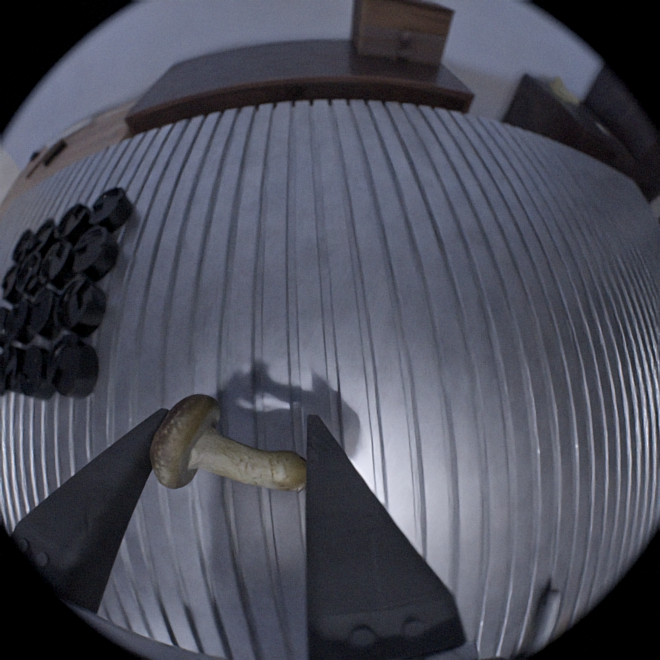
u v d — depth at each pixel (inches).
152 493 7.73
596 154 21.78
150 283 10.96
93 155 14.39
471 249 11.33
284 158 12.95
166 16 15.71
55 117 21.96
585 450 8.34
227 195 12.03
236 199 12.35
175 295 10.26
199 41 21.42
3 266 11.15
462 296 10.52
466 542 7.42
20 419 7.91
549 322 10.28
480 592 6.83
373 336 9.89
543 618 4.95
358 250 11.18
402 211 12.43
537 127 27.59
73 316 8.83
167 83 19.92
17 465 7.03
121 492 2.24
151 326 9.81
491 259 11.63
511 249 11.56
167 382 9.13
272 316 10.05
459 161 13.48
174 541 7.53
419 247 11.22
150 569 6.69
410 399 9.65
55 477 7.30
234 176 12.49
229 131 14.09
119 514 2.08
